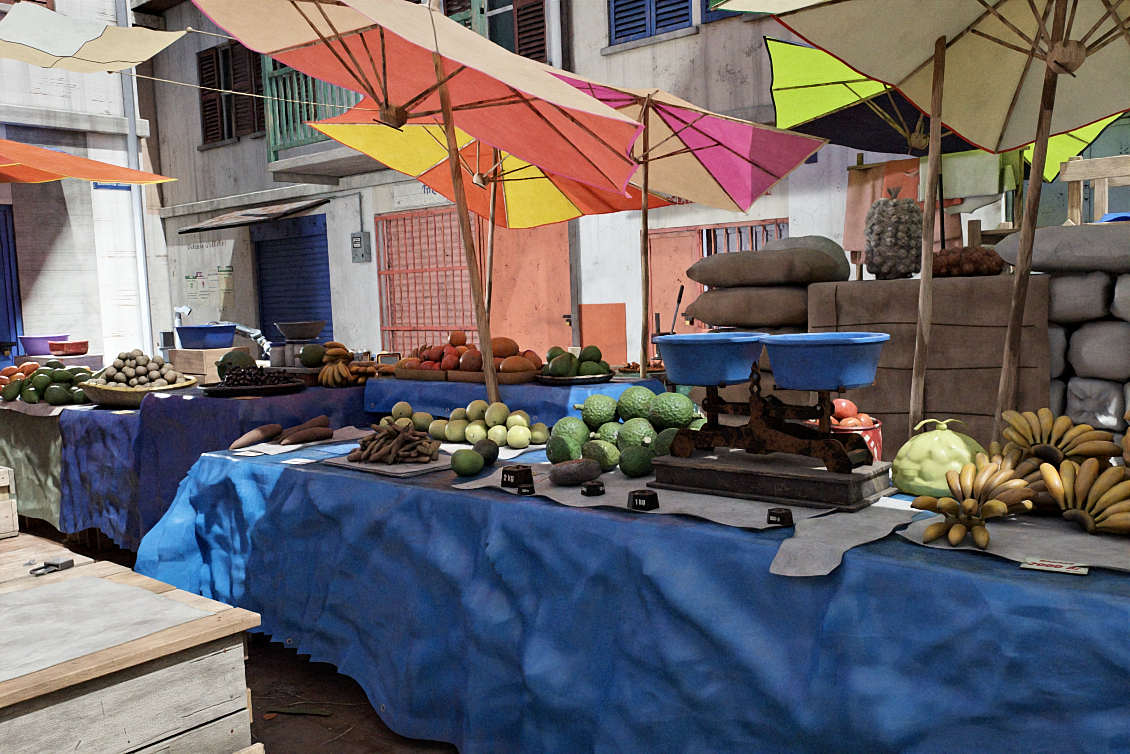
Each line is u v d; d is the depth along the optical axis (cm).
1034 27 375.2
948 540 203.2
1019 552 192.6
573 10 901.7
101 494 482.3
